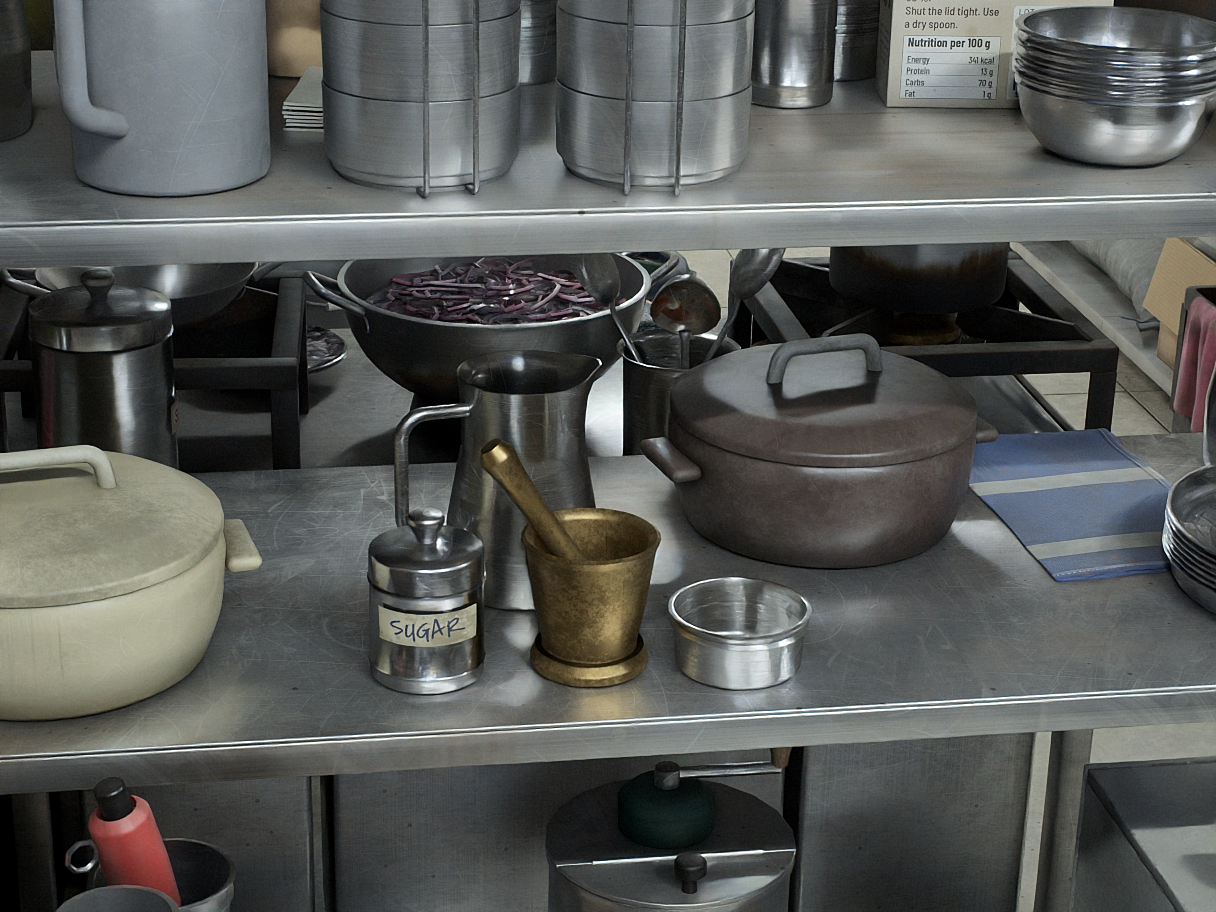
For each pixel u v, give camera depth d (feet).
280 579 5.972
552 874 6.424
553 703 5.391
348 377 8.151
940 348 7.100
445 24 4.803
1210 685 5.545
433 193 4.945
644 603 5.481
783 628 5.663
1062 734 7.645
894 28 5.658
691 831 6.419
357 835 7.522
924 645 5.705
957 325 7.441
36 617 5.103
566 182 5.046
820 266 7.865
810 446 5.936
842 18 5.894
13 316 7.216
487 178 4.996
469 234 4.850
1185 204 5.078
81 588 5.110
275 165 5.123
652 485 6.591
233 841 7.459
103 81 4.792
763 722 5.388
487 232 4.855
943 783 7.799
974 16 5.655
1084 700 5.502
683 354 7.005
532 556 5.408
